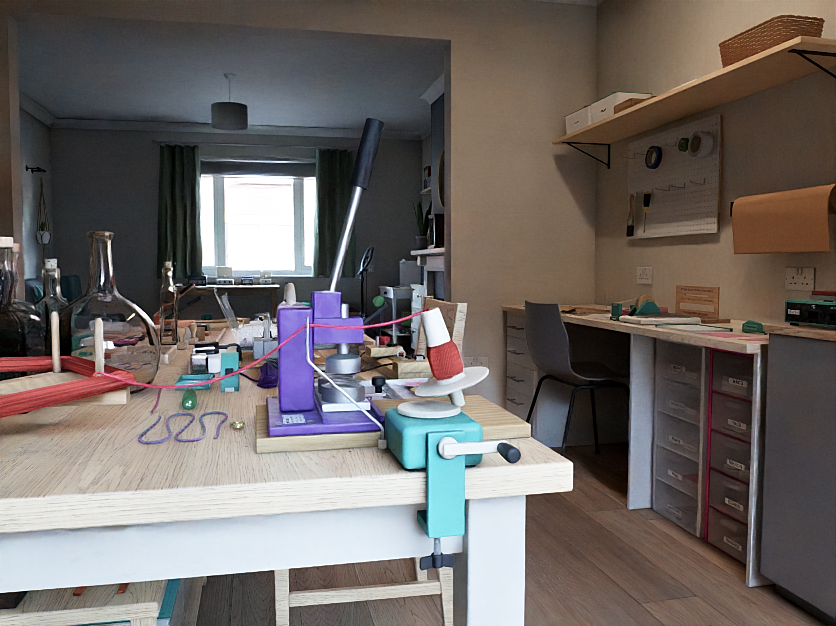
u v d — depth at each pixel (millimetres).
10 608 1045
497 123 4055
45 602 1074
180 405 1104
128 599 1087
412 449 736
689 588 2098
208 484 701
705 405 2463
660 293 3554
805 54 2301
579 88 4153
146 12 3603
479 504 801
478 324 4104
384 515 802
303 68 5765
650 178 3578
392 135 8467
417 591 1700
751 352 2049
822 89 2498
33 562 722
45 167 7468
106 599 1086
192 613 1813
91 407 1087
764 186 2804
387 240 8558
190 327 1978
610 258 4054
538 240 4154
